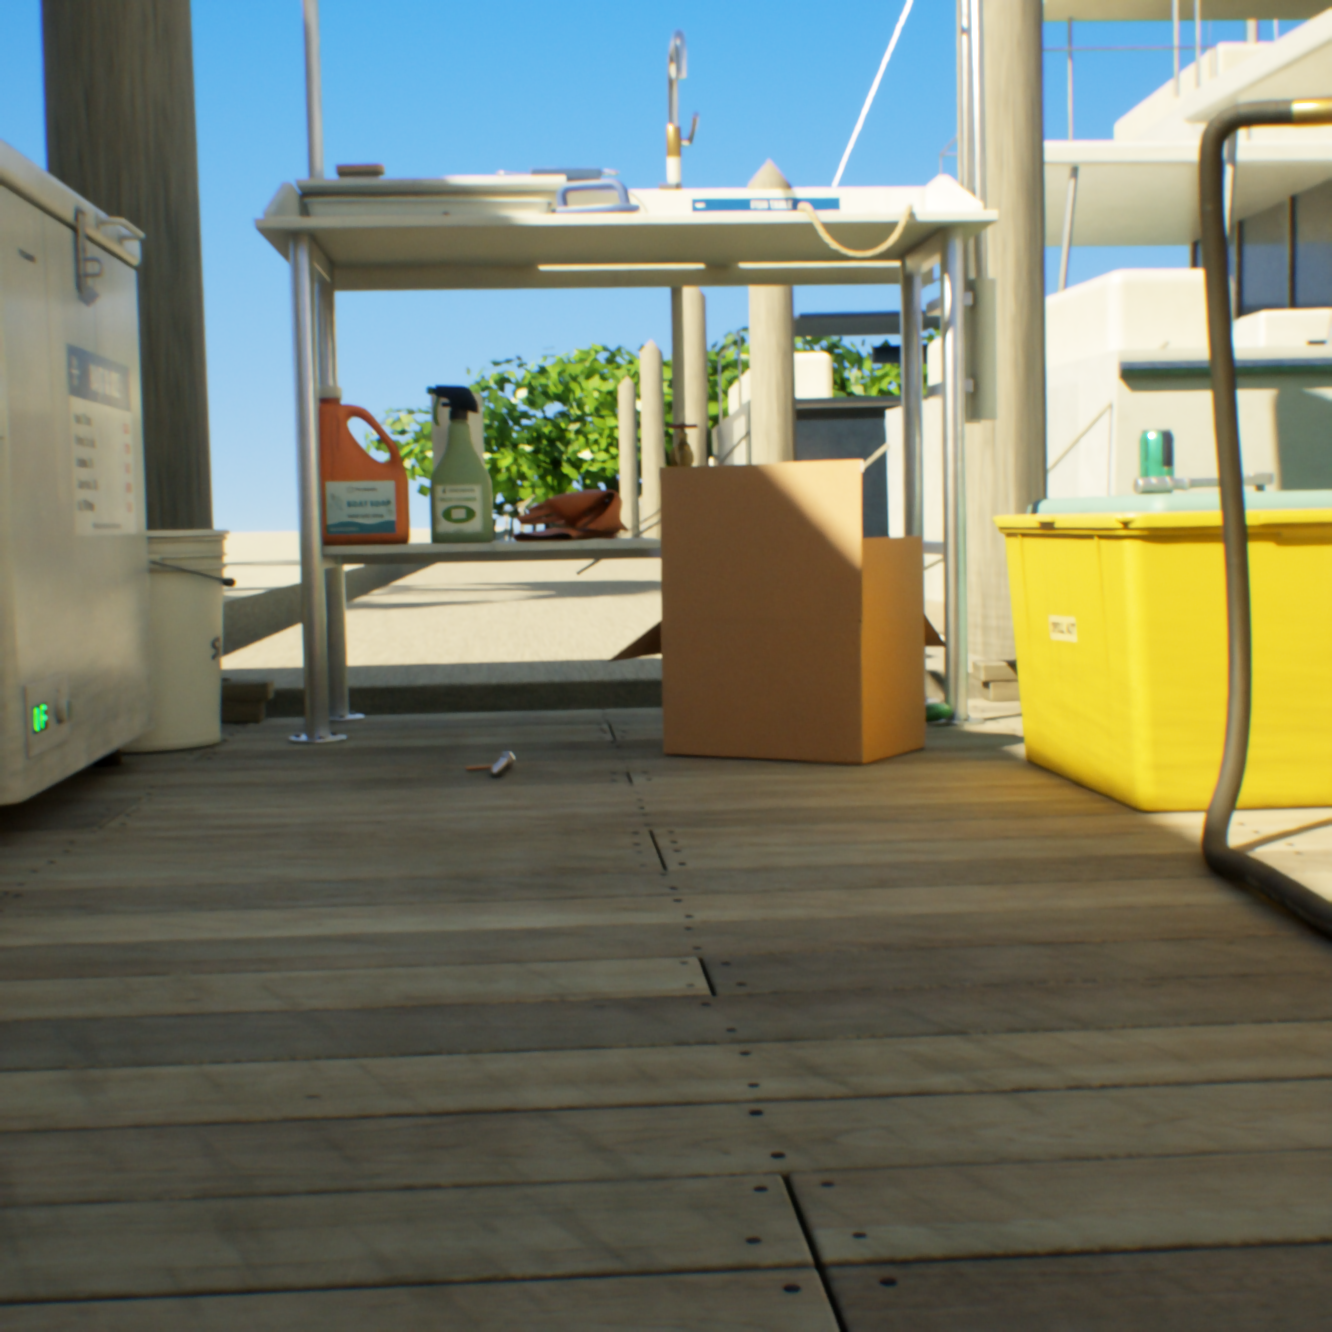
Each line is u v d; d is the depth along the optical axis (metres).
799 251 3.811
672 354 4.025
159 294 3.986
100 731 2.844
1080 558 2.619
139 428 3.187
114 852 2.342
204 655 3.417
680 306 4.013
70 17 3.925
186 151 4.036
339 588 3.861
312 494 3.467
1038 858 2.171
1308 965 1.638
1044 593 2.810
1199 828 2.355
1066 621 2.712
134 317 3.169
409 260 3.825
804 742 3.054
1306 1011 1.487
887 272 4.016
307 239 3.439
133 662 3.091
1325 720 2.474
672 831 2.408
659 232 3.521
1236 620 2.246
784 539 3.050
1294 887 1.820
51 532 2.584
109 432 2.956
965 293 3.691
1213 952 1.693
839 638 3.012
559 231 3.484
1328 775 2.485
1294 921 1.812
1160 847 2.229
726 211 3.984
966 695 3.580
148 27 3.950
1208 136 2.116
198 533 3.369
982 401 3.715
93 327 2.867
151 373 3.983
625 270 3.979
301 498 3.469
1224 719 2.463
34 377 2.515
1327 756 2.481
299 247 3.434
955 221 3.464
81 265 2.762
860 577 2.989
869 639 3.016
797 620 3.045
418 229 3.426
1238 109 2.097
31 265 2.515
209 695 3.439
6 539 2.379
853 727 3.010
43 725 2.502
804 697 3.048
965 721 3.555
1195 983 1.582
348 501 3.546
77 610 2.720
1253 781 2.477
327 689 3.508
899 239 3.674
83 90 3.929
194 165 4.073
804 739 3.054
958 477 3.544
